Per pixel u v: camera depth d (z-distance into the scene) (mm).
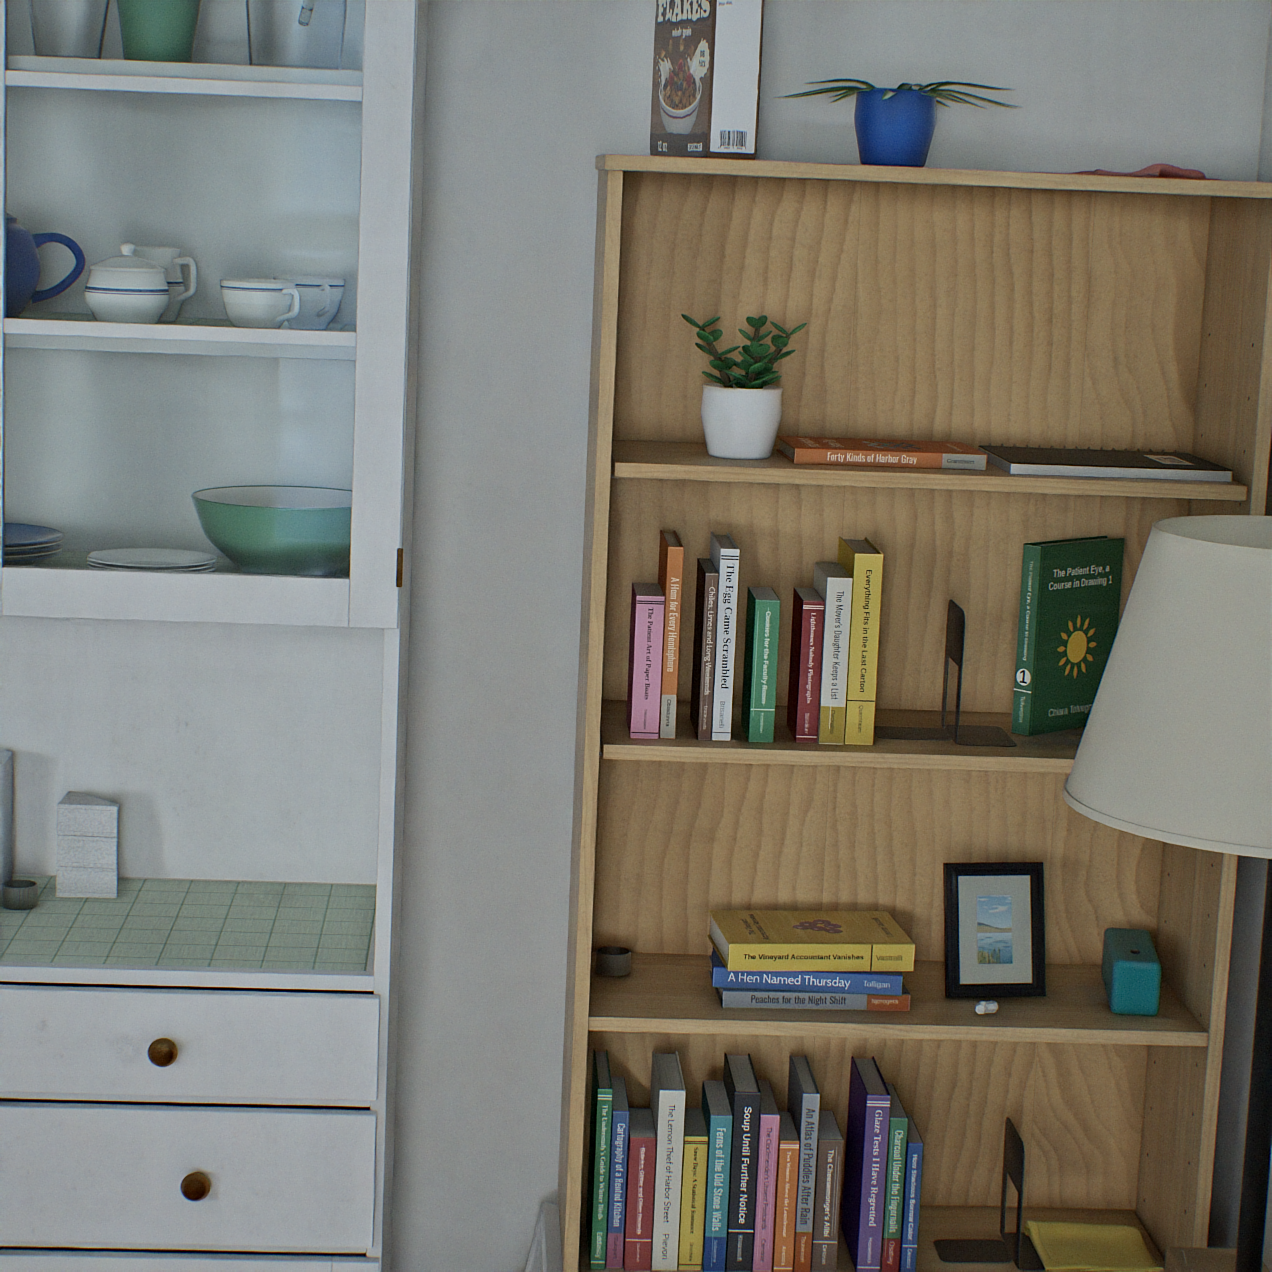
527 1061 3725
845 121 3545
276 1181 3235
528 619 3628
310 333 3082
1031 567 3460
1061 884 3686
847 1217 3595
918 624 3619
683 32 3334
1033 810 3668
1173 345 3577
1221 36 3553
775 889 3667
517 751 3656
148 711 3584
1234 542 2501
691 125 3318
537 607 3626
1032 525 3606
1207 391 3534
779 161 3221
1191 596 2289
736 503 3581
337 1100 3244
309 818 3618
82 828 3491
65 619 3559
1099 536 3573
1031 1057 3723
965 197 3533
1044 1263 3527
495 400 3580
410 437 3336
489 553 3612
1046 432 3587
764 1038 3699
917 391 3570
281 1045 3209
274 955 3288
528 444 3591
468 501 3599
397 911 3478
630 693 3402
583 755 3344
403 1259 3762
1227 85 3563
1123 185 3244
